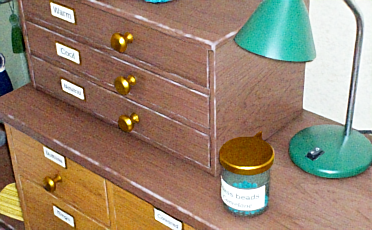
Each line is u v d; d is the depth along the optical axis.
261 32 1.022
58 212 1.541
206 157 1.246
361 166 1.245
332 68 1.370
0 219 1.889
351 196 1.202
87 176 1.401
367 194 1.205
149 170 1.277
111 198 1.380
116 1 1.239
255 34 1.027
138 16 1.189
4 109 1.462
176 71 1.200
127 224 1.379
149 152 1.323
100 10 1.265
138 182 1.250
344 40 1.324
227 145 1.156
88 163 1.318
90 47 1.334
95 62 1.342
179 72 1.196
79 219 1.498
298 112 1.407
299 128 1.375
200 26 1.148
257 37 1.024
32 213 1.633
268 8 1.025
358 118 1.380
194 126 1.234
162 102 1.261
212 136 1.211
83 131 1.387
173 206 1.198
